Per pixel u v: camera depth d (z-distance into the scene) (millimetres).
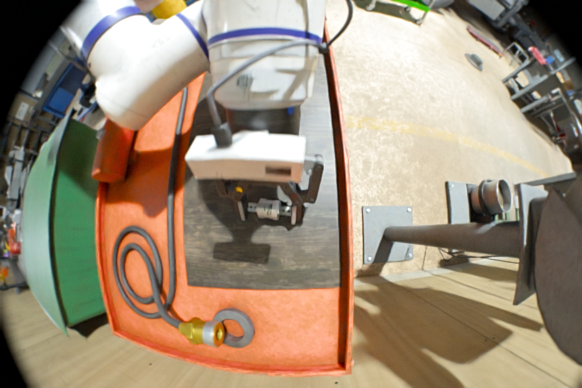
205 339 191
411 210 1015
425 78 1035
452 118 1035
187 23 83
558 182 489
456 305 480
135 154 276
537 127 1035
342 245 285
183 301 285
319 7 68
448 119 1035
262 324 285
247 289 285
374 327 461
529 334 177
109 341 249
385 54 1035
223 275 283
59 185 160
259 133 134
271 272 283
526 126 1035
